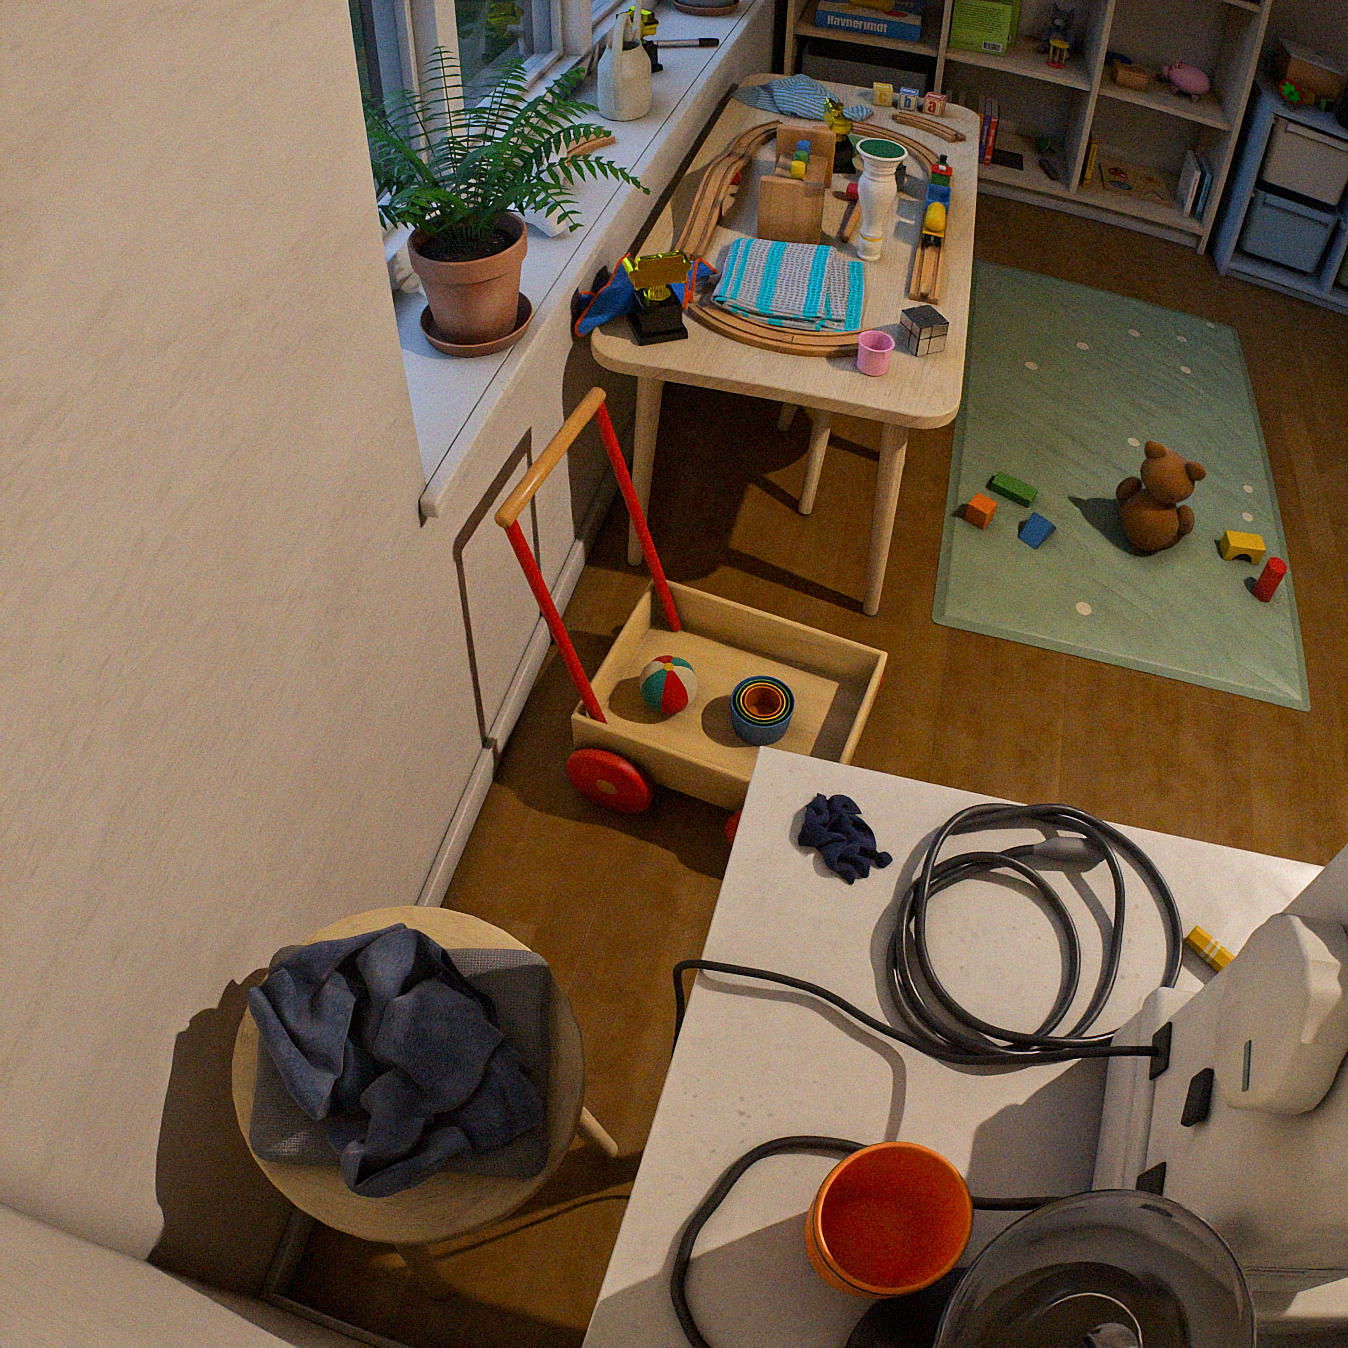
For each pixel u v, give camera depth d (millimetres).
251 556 810
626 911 1420
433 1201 765
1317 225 2264
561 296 1337
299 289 778
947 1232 453
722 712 1515
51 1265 404
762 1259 496
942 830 636
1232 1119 361
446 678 1311
